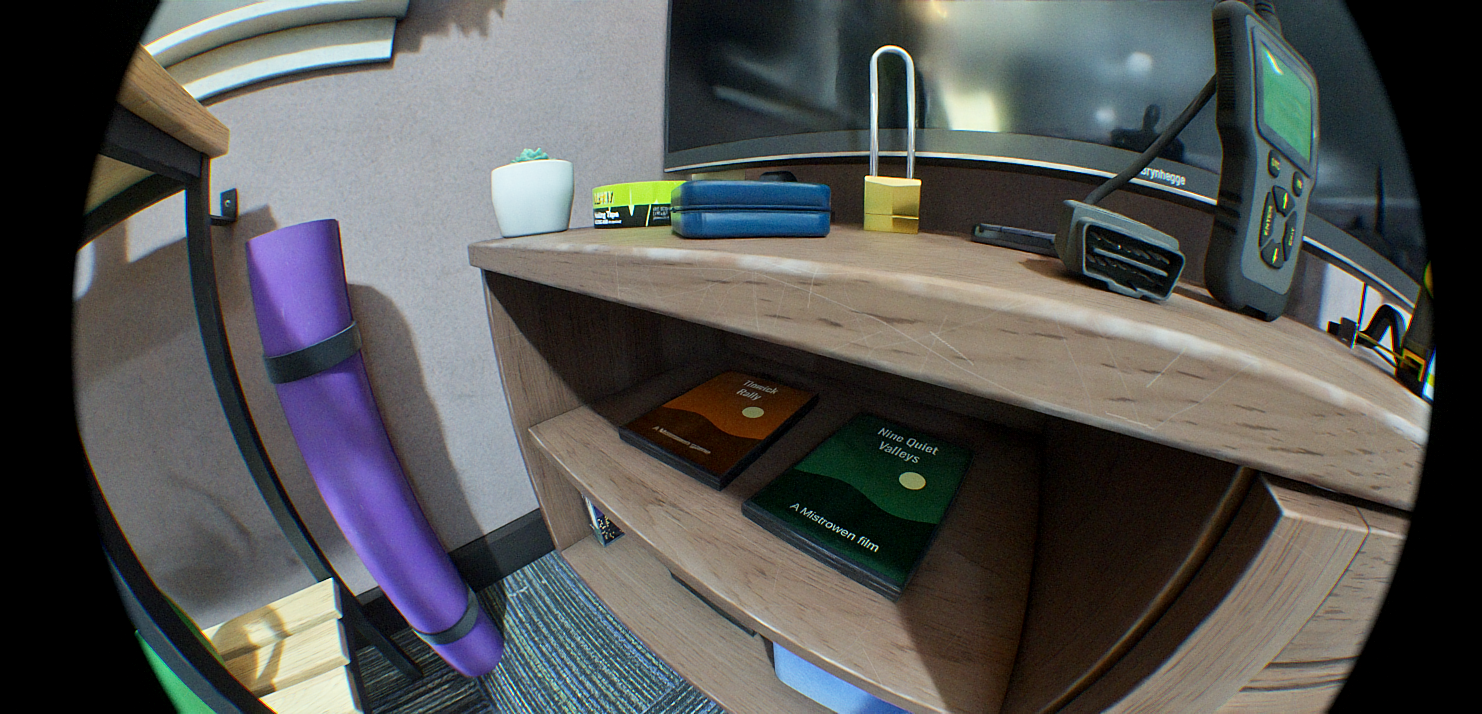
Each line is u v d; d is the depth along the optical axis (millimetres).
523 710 306
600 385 465
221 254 134
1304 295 122
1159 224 270
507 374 362
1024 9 162
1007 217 396
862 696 220
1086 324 56
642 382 513
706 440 361
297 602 152
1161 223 268
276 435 221
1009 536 239
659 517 280
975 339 71
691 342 582
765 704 272
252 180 152
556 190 300
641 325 500
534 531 569
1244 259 63
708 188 148
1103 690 55
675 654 325
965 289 71
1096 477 152
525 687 341
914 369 81
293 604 146
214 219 99
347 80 218
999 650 152
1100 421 57
